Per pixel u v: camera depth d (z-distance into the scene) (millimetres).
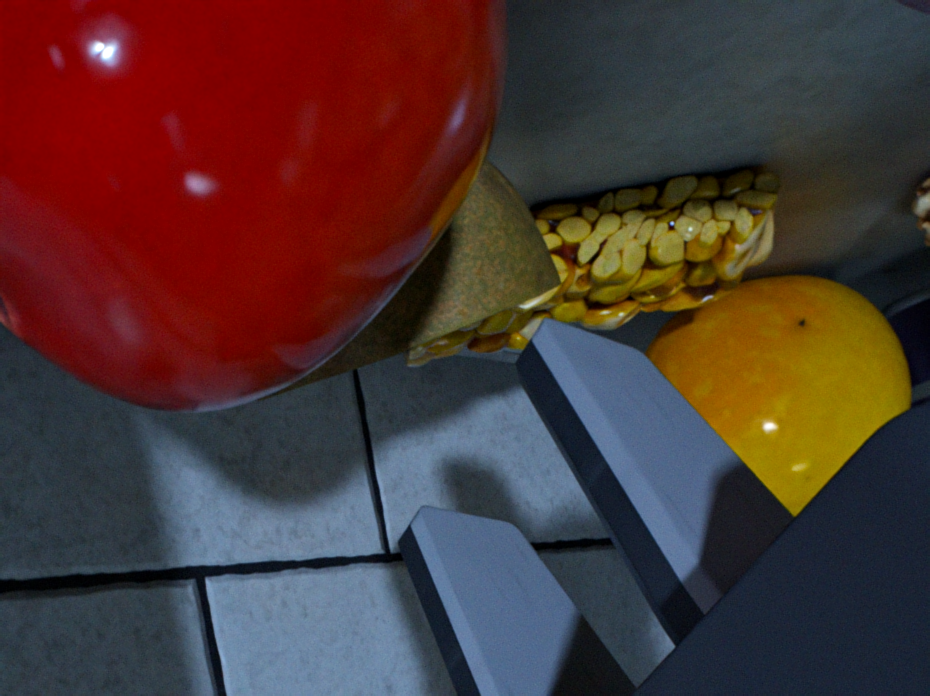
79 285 90
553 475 417
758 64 197
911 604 89
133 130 81
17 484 250
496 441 392
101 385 103
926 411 91
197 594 285
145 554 274
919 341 382
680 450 141
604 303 271
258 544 302
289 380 108
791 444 302
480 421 386
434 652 352
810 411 300
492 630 156
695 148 229
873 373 305
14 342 254
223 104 82
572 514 423
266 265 91
